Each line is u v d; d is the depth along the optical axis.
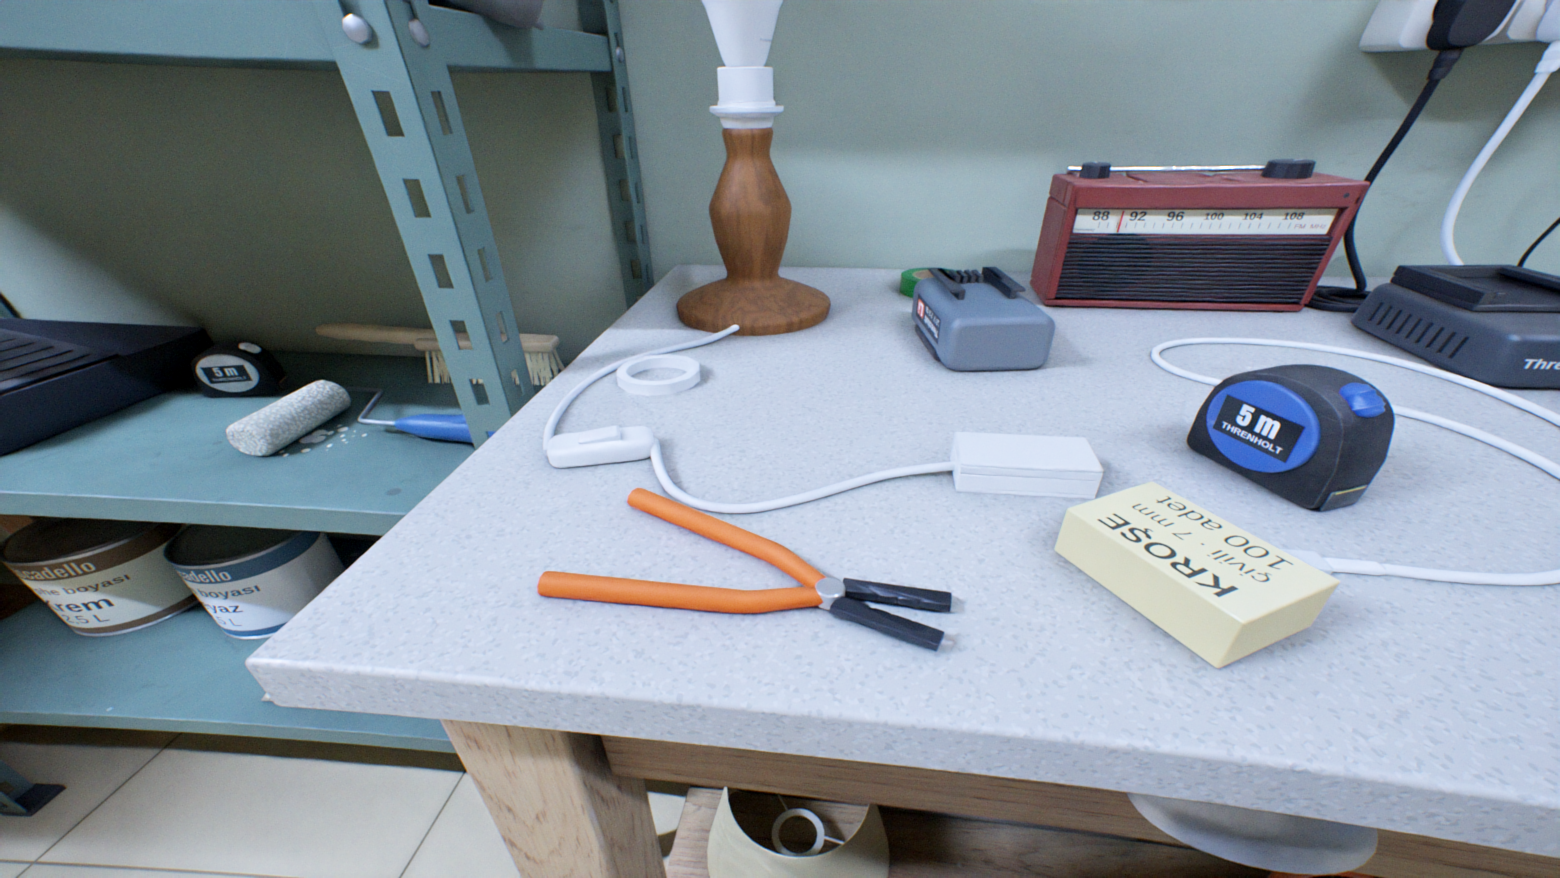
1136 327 0.547
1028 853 0.772
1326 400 0.295
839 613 0.249
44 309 0.903
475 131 0.698
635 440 0.357
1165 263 0.559
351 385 0.782
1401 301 0.494
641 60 0.641
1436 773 0.200
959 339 0.448
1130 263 0.562
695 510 0.304
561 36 0.514
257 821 0.956
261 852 0.920
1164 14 0.575
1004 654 0.237
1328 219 0.531
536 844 0.370
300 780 1.006
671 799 0.966
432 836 0.928
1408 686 0.226
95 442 0.662
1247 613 0.220
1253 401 0.322
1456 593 0.266
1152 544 0.253
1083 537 0.270
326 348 0.885
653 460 0.349
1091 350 0.502
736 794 0.834
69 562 0.846
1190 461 0.356
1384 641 0.243
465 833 0.930
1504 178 0.619
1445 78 0.582
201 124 0.732
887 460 0.360
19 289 0.889
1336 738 0.209
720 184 0.518
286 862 0.907
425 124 0.361
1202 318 0.565
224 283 0.845
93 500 0.581
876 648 0.241
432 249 0.402
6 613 1.151
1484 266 0.502
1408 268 0.503
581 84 0.660
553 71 0.573
